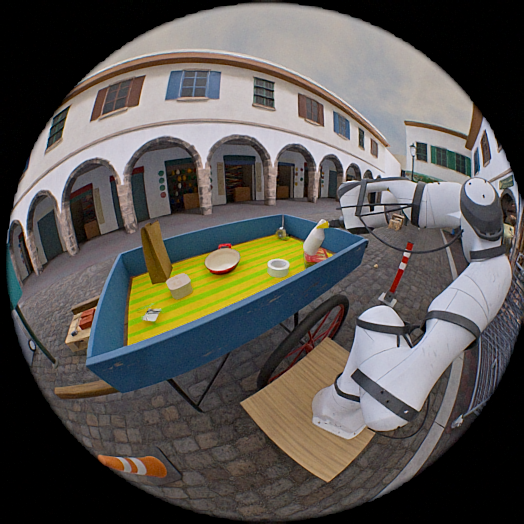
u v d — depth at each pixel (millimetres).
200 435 458
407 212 271
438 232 5107
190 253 989
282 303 491
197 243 994
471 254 101
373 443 322
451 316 102
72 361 449
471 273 94
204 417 571
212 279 769
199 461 292
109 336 302
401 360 141
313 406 350
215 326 353
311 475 233
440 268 1951
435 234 4543
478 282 75
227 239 1127
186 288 639
